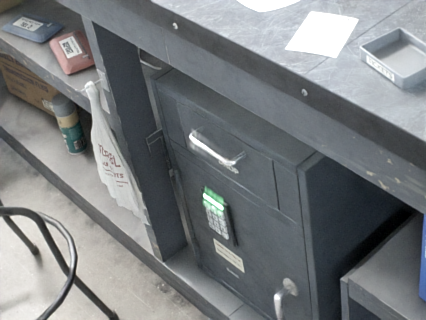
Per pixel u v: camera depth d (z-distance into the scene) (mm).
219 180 1693
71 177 2419
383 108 1050
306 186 1421
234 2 1297
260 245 1716
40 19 2307
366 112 1055
